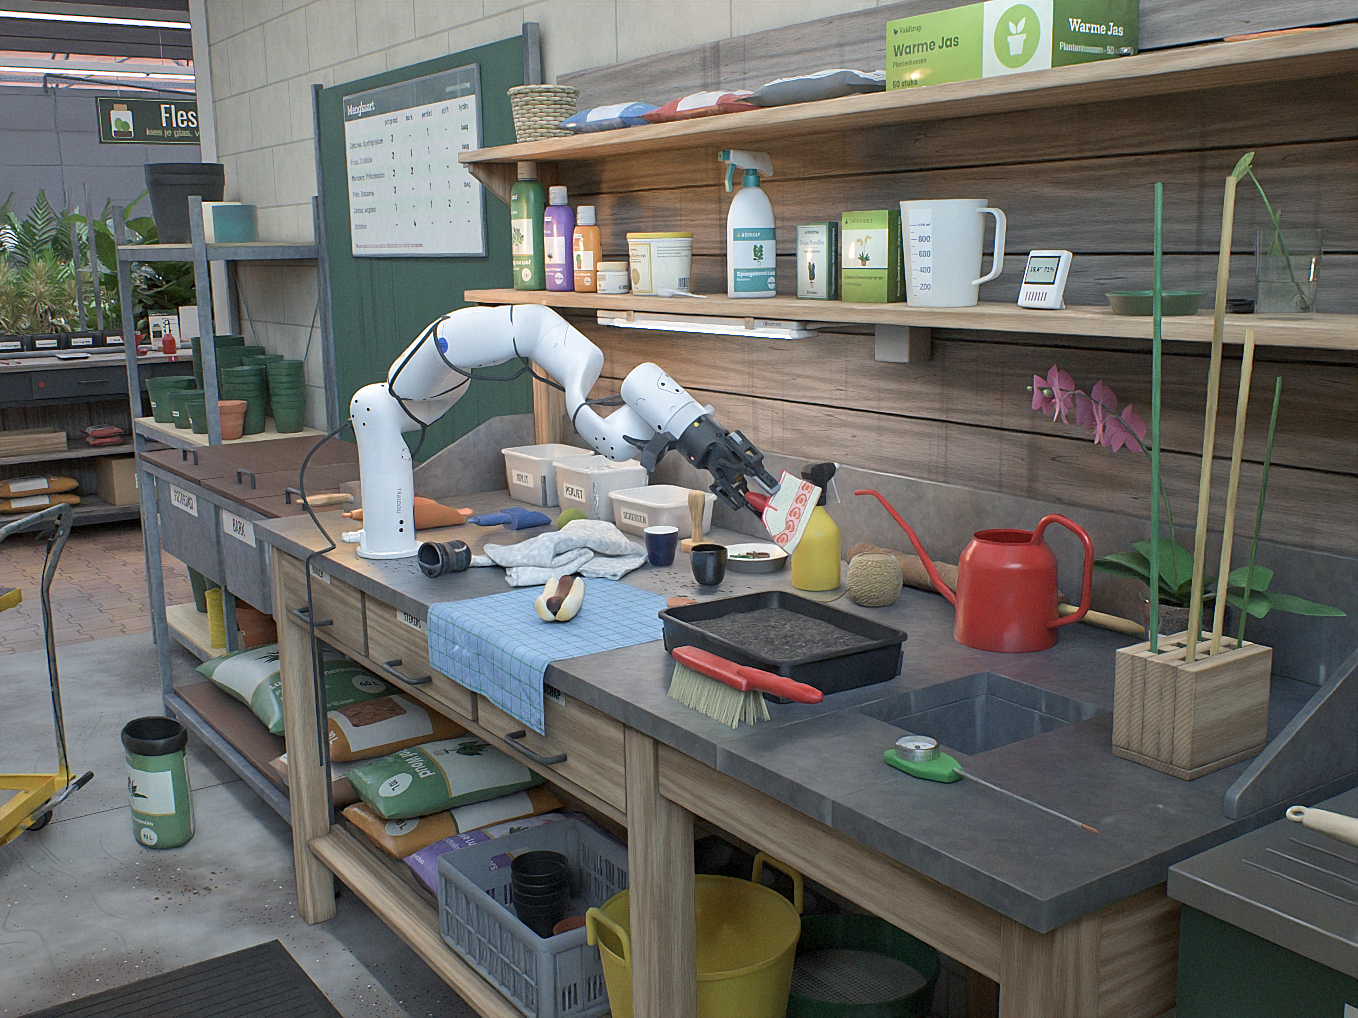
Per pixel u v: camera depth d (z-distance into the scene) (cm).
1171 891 125.0
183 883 326.3
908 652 190.5
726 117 224.1
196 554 384.9
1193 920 125.1
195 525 382.1
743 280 236.9
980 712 182.5
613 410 305.2
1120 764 149.0
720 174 262.9
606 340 304.0
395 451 251.8
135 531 735.8
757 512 207.5
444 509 278.8
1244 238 175.2
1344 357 166.3
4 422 735.0
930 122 216.9
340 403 439.6
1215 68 153.0
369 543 255.5
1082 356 198.3
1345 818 121.9
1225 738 146.4
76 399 704.1
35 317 1247.1
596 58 299.1
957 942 134.3
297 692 294.9
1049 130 198.1
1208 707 143.8
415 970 285.0
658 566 243.6
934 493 224.2
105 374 708.3
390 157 381.9
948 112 201.8
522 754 207.0
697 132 231.1
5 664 502.9
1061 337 201.0
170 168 475.0
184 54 922.1
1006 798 140.7
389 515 253.3
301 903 306.8
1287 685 173.5
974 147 210.1
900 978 239.2
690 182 271.1
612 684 179.5
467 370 252.3
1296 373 171.6
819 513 224.1
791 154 245.2
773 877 267.8
